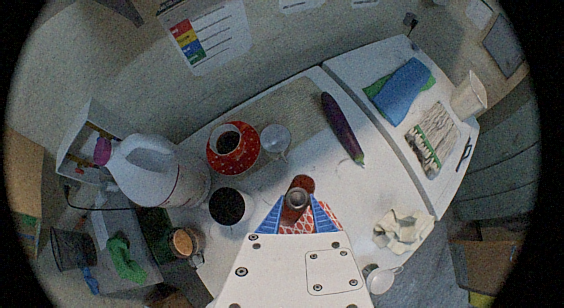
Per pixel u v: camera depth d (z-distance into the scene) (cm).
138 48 27.4
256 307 5.5
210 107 63.1
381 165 40.8
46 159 18.8
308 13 45.8
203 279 34.7
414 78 48.0
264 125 47.4
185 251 31.8
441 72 50.6
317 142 44.8
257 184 42.7
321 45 64.7
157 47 31.0
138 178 21.3
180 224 40.5
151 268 43.1
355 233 36.0
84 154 34.3
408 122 44.0
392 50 55.7
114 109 34.9
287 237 11.3
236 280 7.3
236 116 49.3
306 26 51.2
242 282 7.2
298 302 5.6
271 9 39.1
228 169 42.8
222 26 37.0
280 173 43.1
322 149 44.1
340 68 52.9
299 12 44.1
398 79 48.0
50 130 17.3
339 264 7.8
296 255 9.3
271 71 64.8
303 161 43.5
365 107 48.2
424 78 47.7
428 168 35.8
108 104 32.0
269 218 17.3
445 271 79.9
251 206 37.4
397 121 43.3
